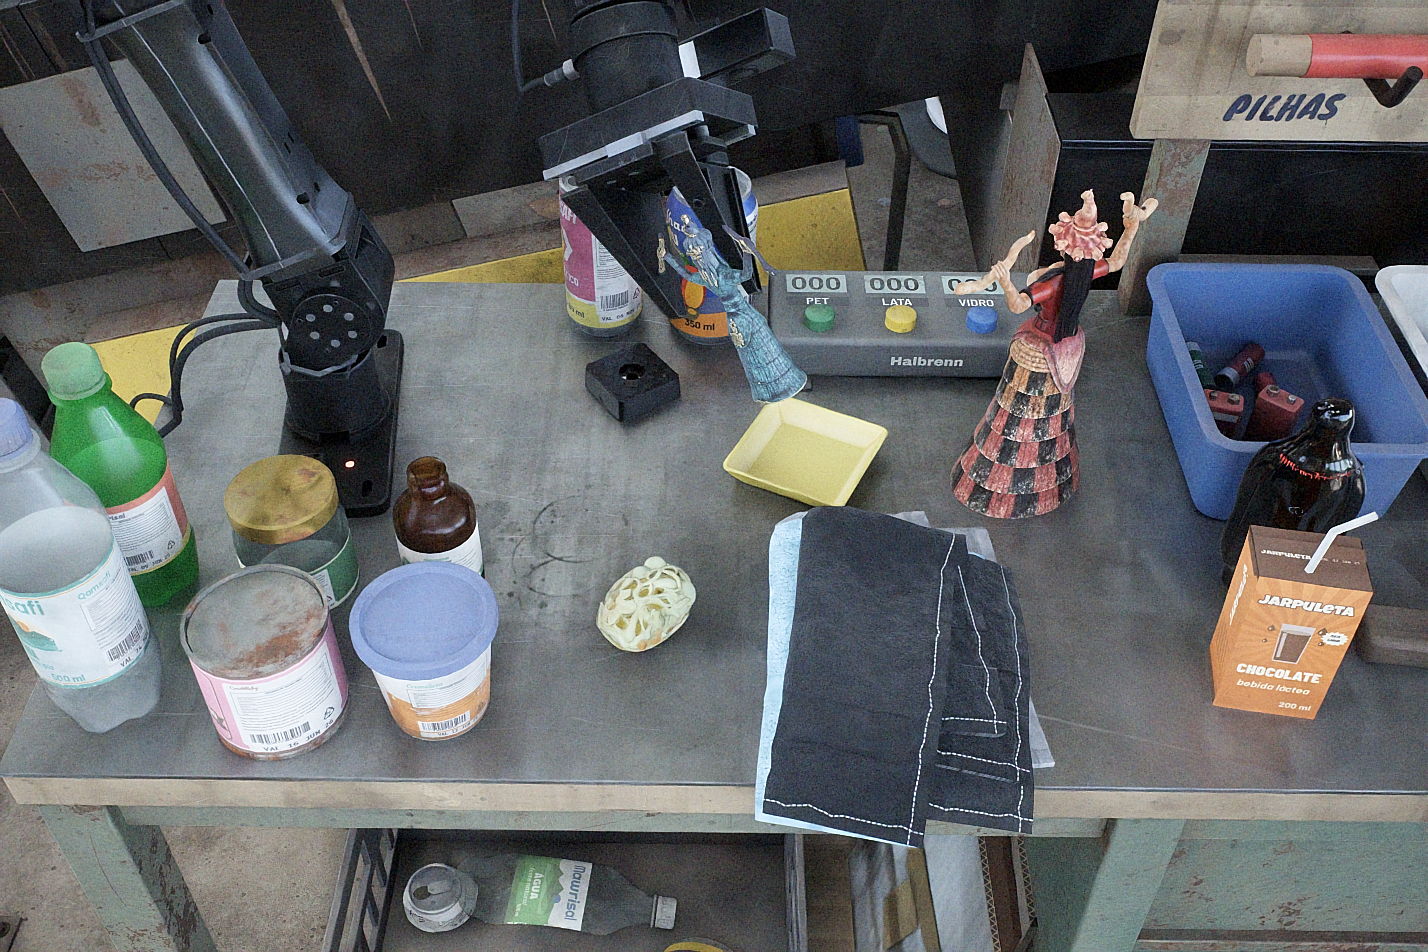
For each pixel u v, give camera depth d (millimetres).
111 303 1687
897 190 1976
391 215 1598
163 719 796
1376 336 941
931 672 766
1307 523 809
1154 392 1011
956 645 788
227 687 735
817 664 763
